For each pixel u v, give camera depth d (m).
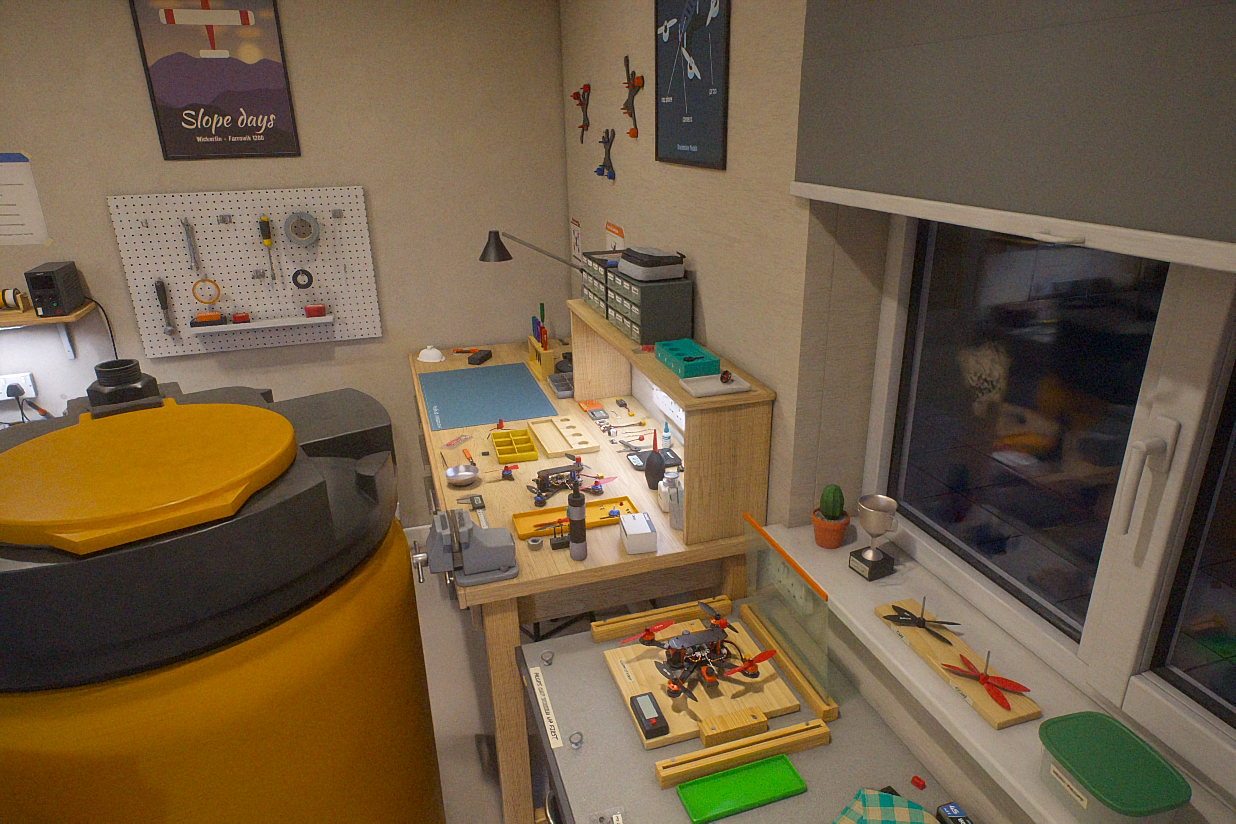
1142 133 0.782
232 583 1.236
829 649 1.563
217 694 1.279
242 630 1.275
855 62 1.213
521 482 2.023
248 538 1.237
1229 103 0.701
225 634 1.257
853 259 1.491
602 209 2.706
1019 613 1.295
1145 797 0.924
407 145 2.912
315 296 2.973
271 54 2.677
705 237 1.894
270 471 1.311
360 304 3.034
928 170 1.087
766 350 1.662
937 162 1.067
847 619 1.386
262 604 1.289
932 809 1.223
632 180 2.361
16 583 1.092
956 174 1.036
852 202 1.253
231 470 1.273
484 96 2.936
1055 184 0.889
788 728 1.349
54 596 1.112
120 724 1.218
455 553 1.583
